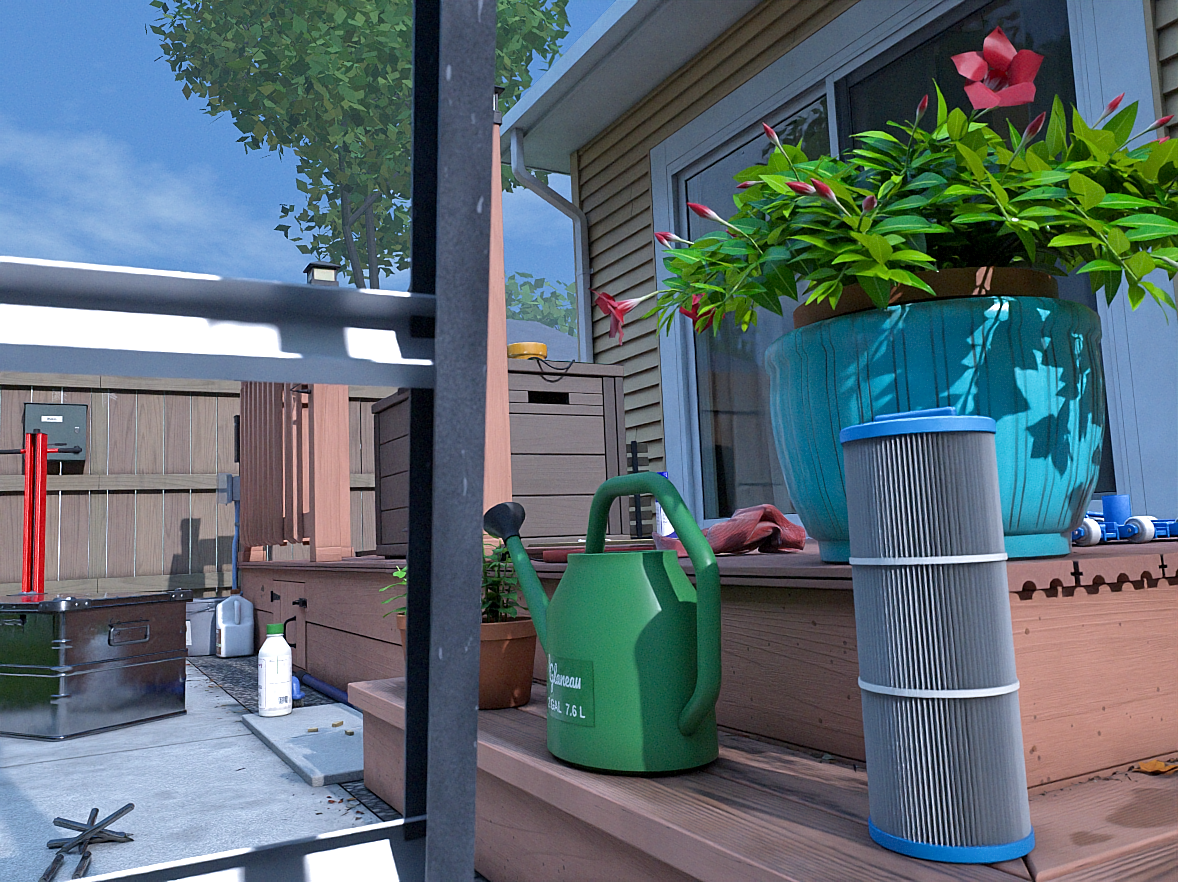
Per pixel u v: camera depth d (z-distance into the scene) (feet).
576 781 3.248
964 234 3.343
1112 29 9.609
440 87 1.502
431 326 1.705
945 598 2.391
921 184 2.898
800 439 3.391
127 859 4.659
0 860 4.741
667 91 16.912
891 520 2.459
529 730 4.151
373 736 5.668
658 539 5.607
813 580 3.420
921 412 2.592
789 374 3.446
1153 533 4.474
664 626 3.306
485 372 1.618
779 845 2.498
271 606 12.856
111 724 8.183
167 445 18.660
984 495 2.435
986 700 2.360
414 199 1.651
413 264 1.670
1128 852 2.388
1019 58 2.858
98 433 18.099
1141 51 9.345
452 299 1.568
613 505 9.012
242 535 14.537
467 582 1.670
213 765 6.644
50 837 5.093
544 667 5.482
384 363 1.555
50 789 6.166
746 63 14.919
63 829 5.233
